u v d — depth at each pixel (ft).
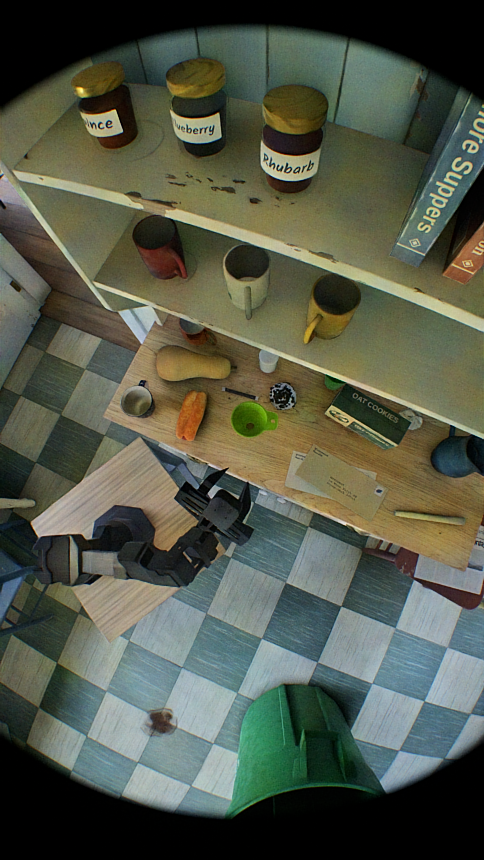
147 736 5.152
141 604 3.466
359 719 5.130
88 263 2.151
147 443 3.957
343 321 1.876
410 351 2.082
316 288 1.917
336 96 1.237
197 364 3.188
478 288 1.156
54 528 3.657
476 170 0.768
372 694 5.217
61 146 1.378
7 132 1.231
